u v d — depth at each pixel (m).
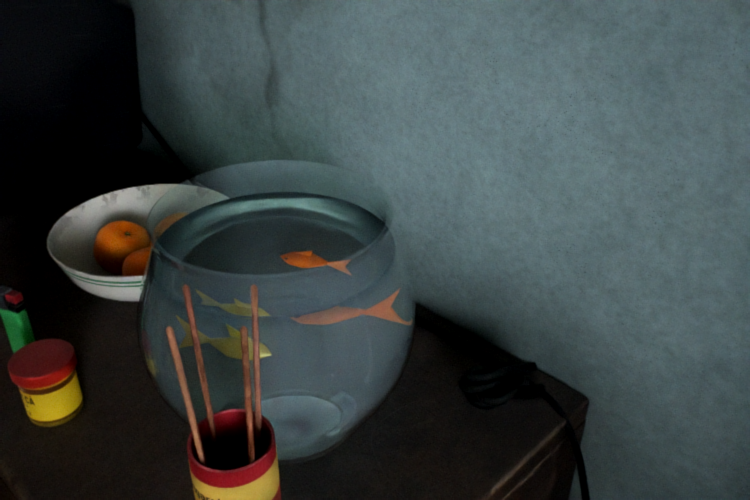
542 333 0.655
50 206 0.937
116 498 0.541
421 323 0.724
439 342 0.704
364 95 0.705
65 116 0.894
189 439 0.364
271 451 0.361
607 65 0.515
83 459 0.573
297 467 0.568
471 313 0.713
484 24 0.576
